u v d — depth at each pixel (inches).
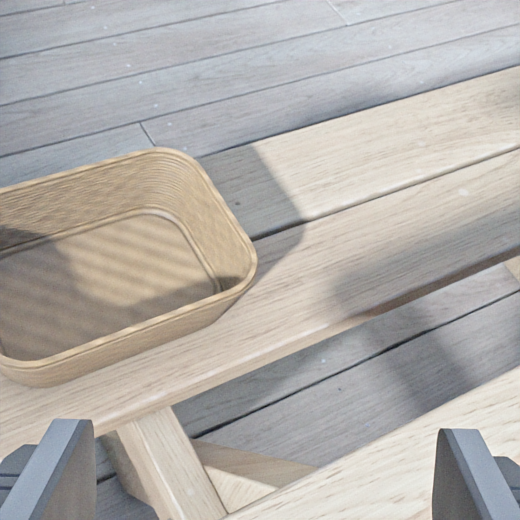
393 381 51.12
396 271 33.67
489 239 35.73
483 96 41.80
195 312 27.45
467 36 75.56
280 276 32.43
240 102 64.22
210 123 62.18
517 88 42.73
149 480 29.86
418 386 51.23
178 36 67.82
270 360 31.20
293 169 36.17
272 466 25.28
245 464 26.72
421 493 15.44
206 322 29.37
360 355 51.86
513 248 35.87
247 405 48.28
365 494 15.22
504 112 41.31
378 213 35.48
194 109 62.80
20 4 66.61
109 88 62.55
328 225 34.53
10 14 65.90
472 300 56.26
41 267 30.38
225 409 47.86
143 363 28.98
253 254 28.94
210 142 60.95
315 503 14.94
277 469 24.74
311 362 50.88
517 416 16.87
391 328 53.58
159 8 69.63
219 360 29.61
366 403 49.81
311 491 15.07
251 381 49.30
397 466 15.69
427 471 15.74
